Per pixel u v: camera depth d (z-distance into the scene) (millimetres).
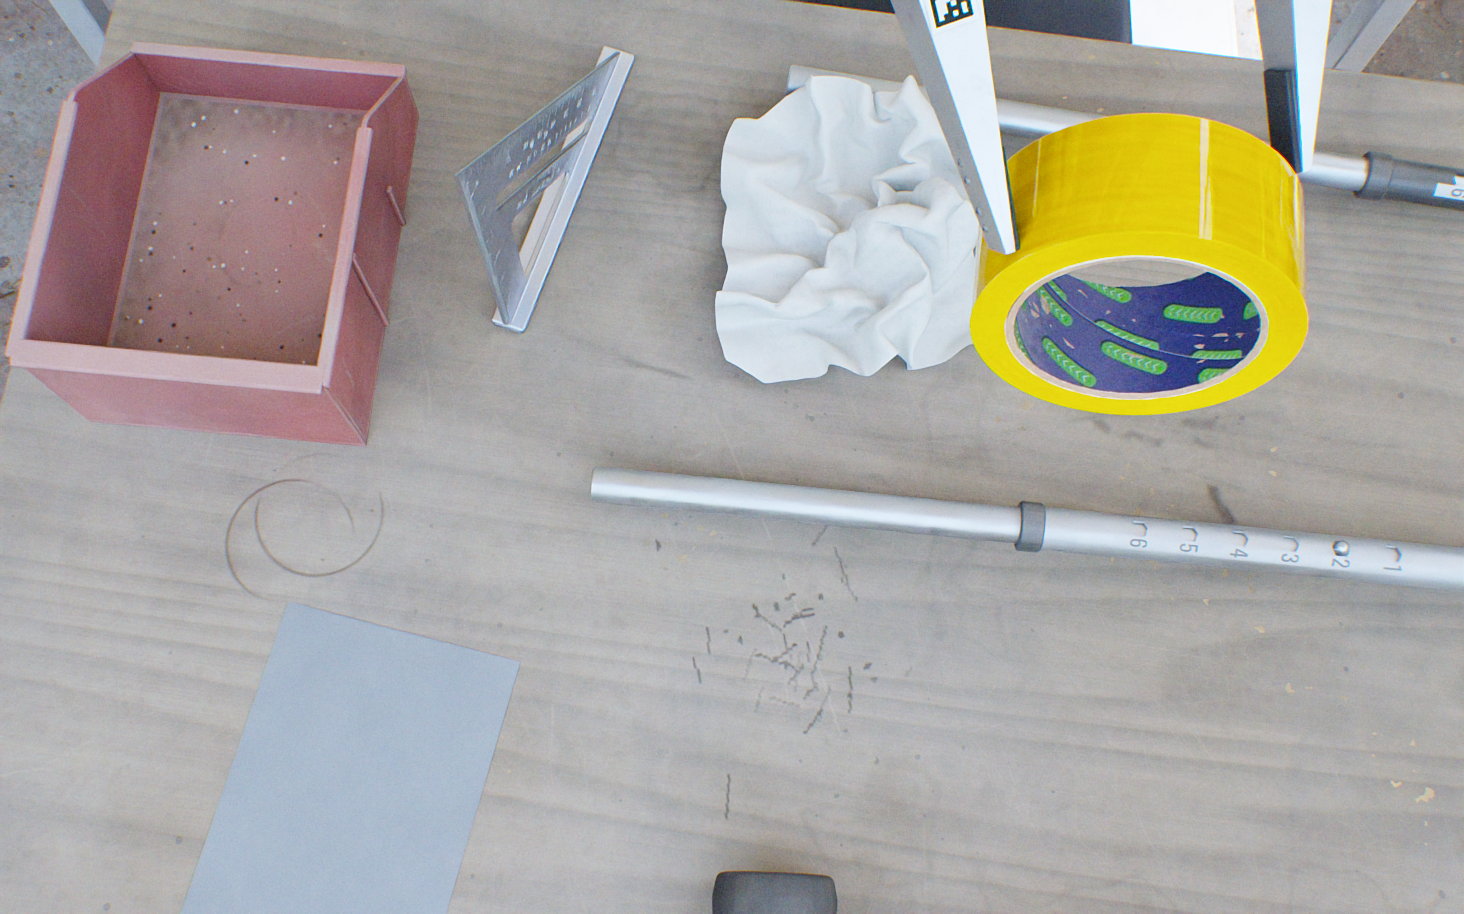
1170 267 869
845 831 782
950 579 819
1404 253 872
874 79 872
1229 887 776
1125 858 780
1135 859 780
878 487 833
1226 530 790
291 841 779
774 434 841
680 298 862
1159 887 776
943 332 855
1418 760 794
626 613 813
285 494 829
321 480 832
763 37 908
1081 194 473
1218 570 821
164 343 849
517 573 818
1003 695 802
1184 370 531
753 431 841
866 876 776
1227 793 789
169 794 785
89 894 772
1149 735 797
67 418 840
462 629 810
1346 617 815
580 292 863
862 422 843
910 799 787
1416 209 880
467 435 839
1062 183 479
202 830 781
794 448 838
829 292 839
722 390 847
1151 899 774
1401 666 808
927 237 826
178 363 744
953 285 861
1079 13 1543
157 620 810
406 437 839
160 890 773
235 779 787
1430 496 833
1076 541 791
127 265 861
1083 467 837
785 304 831
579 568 819
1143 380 537
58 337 788
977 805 787
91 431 838
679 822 783
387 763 790
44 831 780
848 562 821
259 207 871
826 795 787
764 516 804
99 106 812
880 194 843
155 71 868
